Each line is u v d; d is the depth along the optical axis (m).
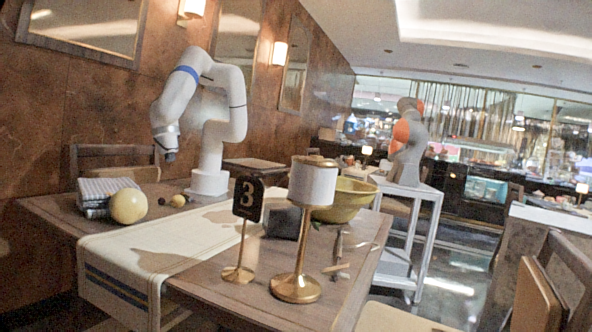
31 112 1.054
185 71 0.855
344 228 0.941
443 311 1.904
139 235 0.637
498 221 4.555
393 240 3.278
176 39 1.707
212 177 1.079
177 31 1.700
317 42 3.798
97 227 0.633
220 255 0.617
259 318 0.430
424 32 3.867
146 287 0.483
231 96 0.984
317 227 0.826
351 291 0.553
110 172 1.041
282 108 3.151
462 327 1.731
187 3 1.631
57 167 1.198
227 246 0.664
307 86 3.751
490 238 3.932
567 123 7.088
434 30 3.822
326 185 0.477
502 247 1.050
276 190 1.344
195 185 1.078
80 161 1.299
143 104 1.584
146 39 1.514
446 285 2.311
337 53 4.665
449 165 4.780
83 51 1.193
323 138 4.158
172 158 0.863
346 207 0.925
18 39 0.922
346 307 0.496
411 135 1.989
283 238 0.772
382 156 5.139
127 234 0.628
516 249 1.021
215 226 0.778
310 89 3.865
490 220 4.597
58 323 1.182
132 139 1.558
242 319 0.429
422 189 1.928
